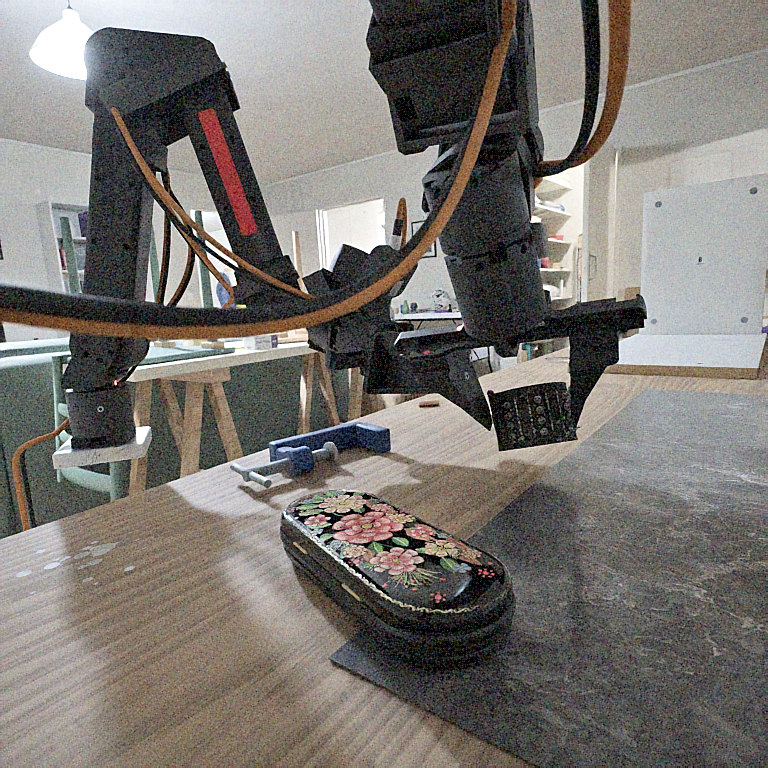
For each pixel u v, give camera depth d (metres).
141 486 1.879
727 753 0.168
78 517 0.395
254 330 0.120
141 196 0.515
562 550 0.301
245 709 0.198
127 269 0.520
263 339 1.835
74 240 5.021
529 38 0.261
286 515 0.303
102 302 0.092
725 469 0.415
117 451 0.534
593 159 3.779
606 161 4.100
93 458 0.528
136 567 0.312
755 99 3.782
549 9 3.007
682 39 3.484
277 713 0.195
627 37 0.151
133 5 2.747
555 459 0.466
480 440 0.539
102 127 0.496
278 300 0.535
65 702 0.208
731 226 1.218
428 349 0.378
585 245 3.798
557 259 6.775
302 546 0.276
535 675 0.205
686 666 0.206
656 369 0.856
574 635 0.227
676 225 1.283
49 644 0.244
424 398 0.775
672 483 0.392
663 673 0.203
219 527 0.362
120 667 0.226
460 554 0.239
